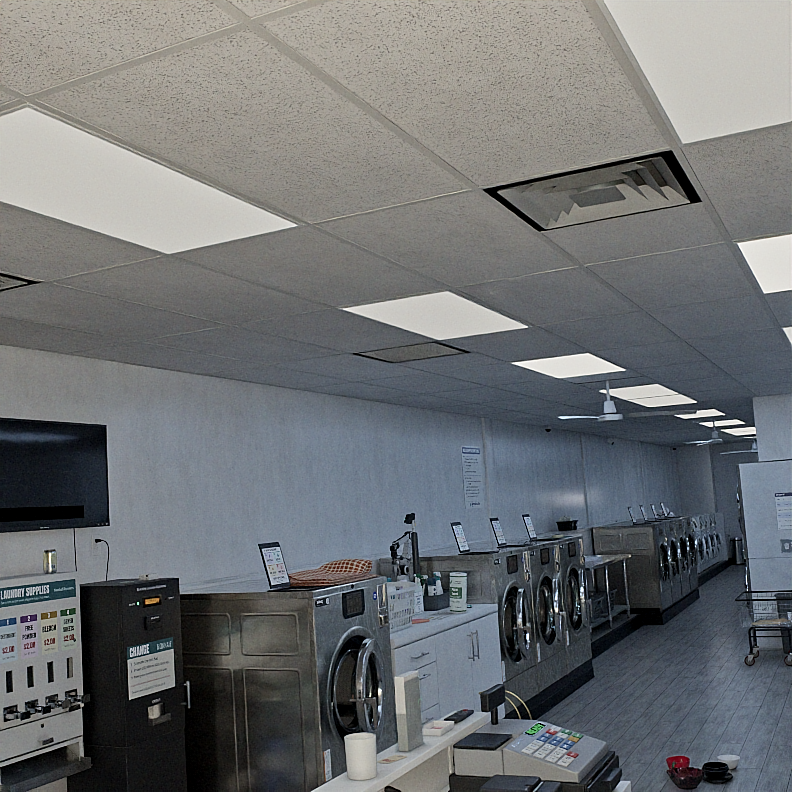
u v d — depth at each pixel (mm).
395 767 2612
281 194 2893
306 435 7541
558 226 3410
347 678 5772
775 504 10518
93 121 2273
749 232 3665
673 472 21809
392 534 8703
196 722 5277
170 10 1798
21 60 1948
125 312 4369
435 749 2817
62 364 5285
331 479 7819
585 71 2177
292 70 2081
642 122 2500
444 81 2185
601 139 2605
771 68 2203
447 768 3109
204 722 5253
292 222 3159
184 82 2103
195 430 6289
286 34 1921
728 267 4234
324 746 4948
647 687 8922
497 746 2789
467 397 8849
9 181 2615
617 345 6294
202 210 2980
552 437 13522
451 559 7566
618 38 2011
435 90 2230
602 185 3221
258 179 2749
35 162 2492
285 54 2001
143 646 4914
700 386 9198
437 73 2142
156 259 3509
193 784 5256
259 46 1963
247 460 6784
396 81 2170
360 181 2823
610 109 2403
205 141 2444
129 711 4770
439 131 2480
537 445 12859
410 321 5002
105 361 5596
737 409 12323
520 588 7739
